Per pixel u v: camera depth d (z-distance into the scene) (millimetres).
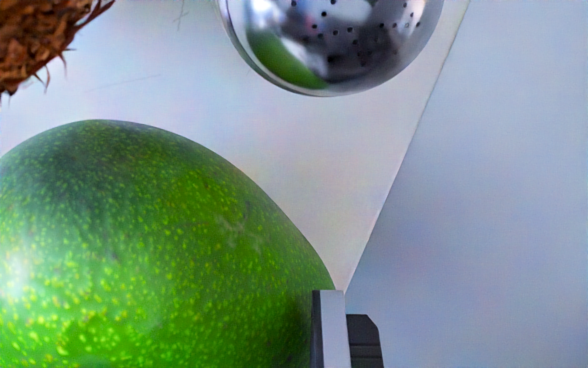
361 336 182
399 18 175
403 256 261
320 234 251
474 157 251
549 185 249
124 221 167
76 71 214
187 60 222
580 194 248
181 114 226
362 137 244
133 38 216
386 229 260
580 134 245
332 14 170
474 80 247
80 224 164
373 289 265
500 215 254
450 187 254
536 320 258
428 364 267
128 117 223
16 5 97
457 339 264
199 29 219
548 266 254
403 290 263
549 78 243
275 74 183
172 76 222
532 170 249
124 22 213
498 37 243
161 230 169
